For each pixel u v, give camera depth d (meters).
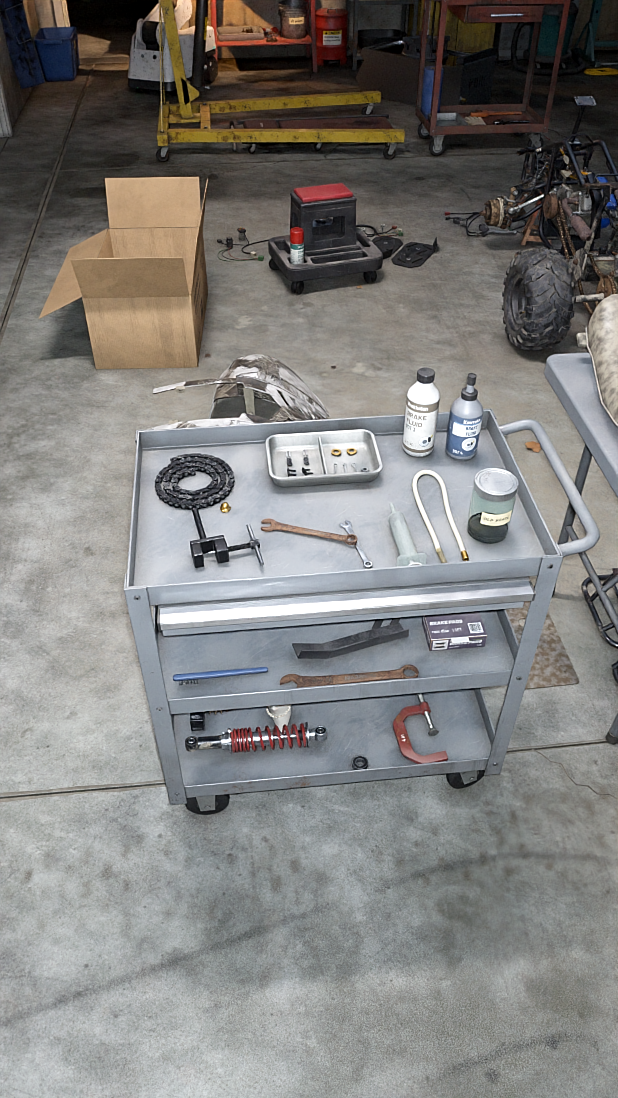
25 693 2.105
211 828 1.834
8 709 2.068
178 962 1.624
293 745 1.804
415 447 1.583
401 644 1.635
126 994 1.580
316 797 1.890
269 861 1.777
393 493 1.520
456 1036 1.525
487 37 6.589
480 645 1.626
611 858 1.778
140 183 3.448
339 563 1.386
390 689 1.535
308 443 1.617
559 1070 1.482
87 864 1.772
